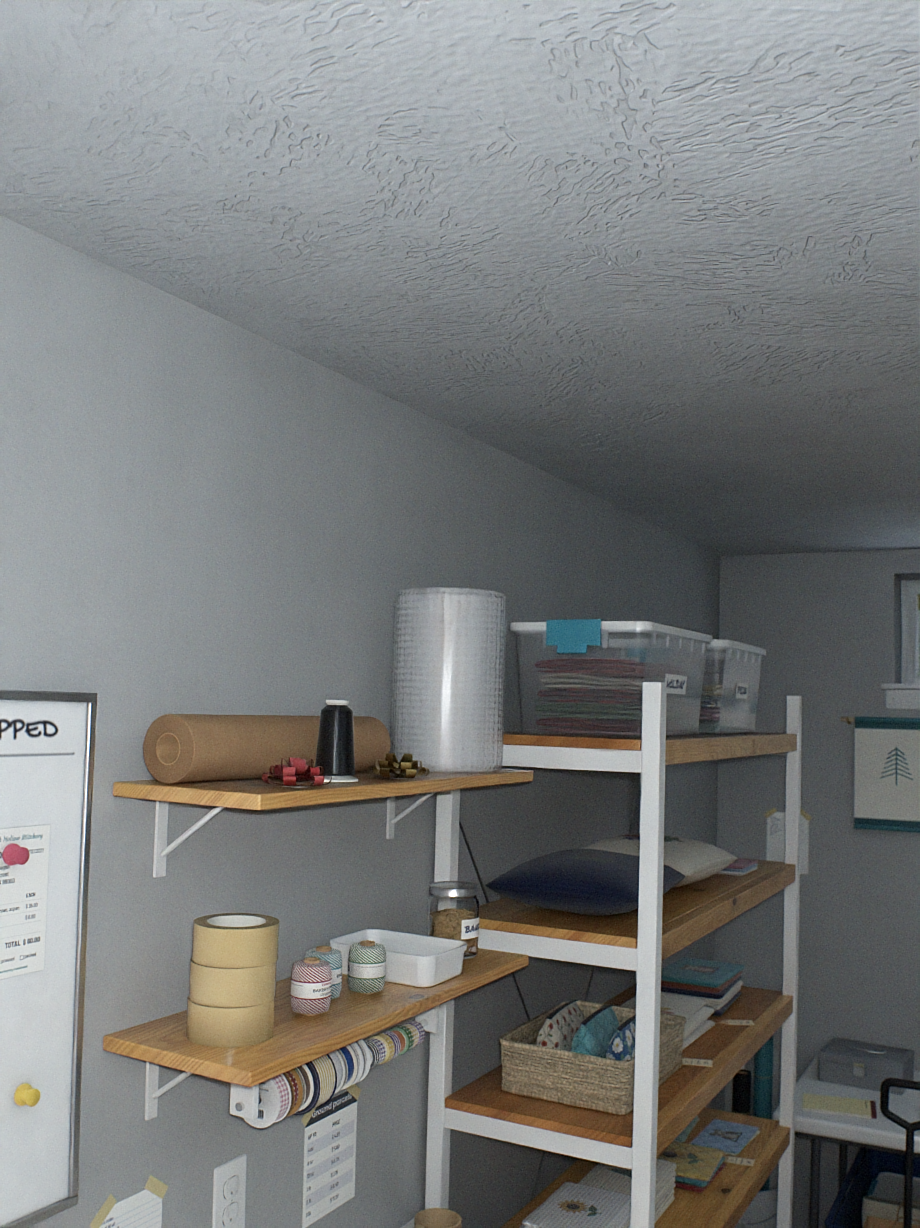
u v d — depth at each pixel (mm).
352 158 1122
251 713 1661
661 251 1332
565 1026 2196
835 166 1103
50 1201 1289
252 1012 1376
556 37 904
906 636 3764
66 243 1350
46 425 1329
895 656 3642
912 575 3667
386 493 2000
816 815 3688
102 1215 1377
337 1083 1582
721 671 2918
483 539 2330
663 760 1929
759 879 2612
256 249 1360
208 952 1380
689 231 1272
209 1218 1554
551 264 1383
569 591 2728
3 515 1273
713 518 3167
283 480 1737
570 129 1052
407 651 2057
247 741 1475
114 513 1425
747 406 1998
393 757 1643
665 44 908
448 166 1135
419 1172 2065
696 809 3637
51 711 1312
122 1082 1417
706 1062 2293
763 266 1365
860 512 2999
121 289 1438
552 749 2016
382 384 1931
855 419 2058
